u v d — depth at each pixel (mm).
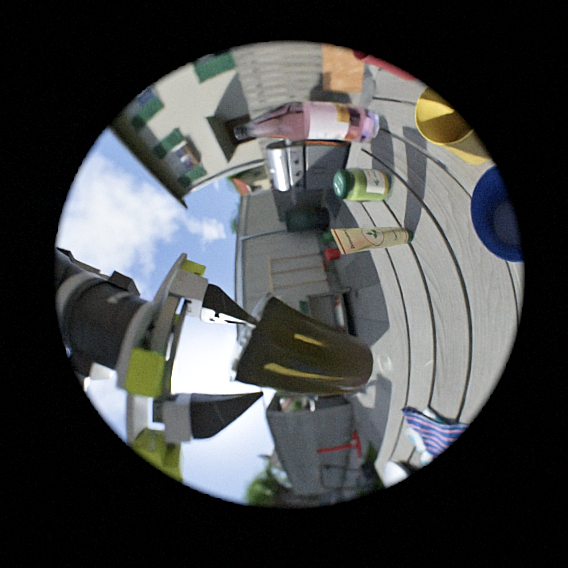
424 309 136
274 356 62
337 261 2506
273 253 2975
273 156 925
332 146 772
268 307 83
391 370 799
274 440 1287
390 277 241
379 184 157
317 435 1296
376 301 1225
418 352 132
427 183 81
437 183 64
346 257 1996
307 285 2653
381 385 893
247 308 2648
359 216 330
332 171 1089
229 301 101
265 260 2944
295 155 869
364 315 1542
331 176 1163
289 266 2828
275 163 1012
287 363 62
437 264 106
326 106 78
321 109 83
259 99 484
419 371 113
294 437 1327
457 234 61
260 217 3399
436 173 57
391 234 152
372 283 1292
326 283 2616
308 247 2917
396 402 138
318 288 2606
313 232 3030
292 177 1144
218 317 87
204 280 81
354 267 1746
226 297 100
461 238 56
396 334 214
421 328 138
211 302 84
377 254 284
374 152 154
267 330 69
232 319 98
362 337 1589
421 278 145
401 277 202
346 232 180
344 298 2358
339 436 1188
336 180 198
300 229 2613
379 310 1163
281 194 2287
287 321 80
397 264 211
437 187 67
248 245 3139
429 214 102
